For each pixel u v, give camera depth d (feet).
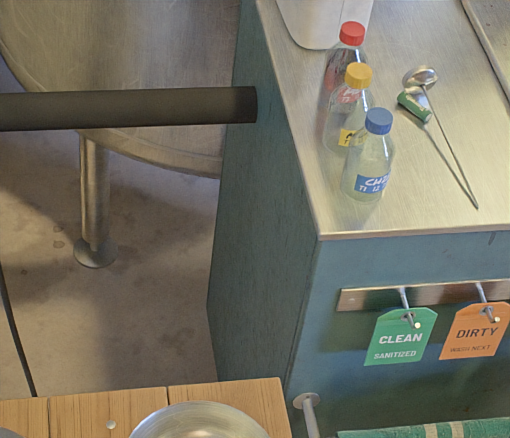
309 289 4.018
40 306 7.226
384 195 3.928
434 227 3.846
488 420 4.583
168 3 5.485
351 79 3.799
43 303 7.246
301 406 4.622
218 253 6.236
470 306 4.097
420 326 4.138
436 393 4.753
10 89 8.684
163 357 7.050
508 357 4.625
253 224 5.072
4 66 8.870
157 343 7.122
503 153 4.158
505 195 3.997
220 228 6.109
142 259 7.606
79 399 3.429
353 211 3.854
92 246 7.516
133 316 7.253
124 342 7.099
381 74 4.411
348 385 4.575
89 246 7.567
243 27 5.068
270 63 4.491
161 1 5.488
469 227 3.873
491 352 4.368
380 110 3.676
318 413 4.711
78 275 7.444
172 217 7.914
